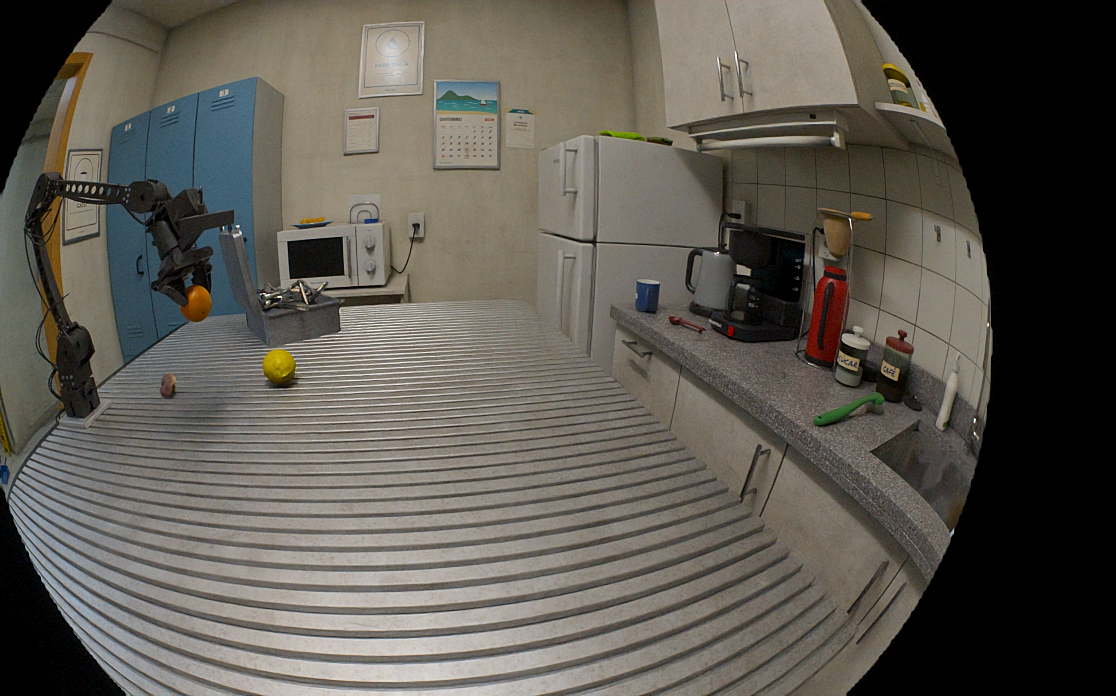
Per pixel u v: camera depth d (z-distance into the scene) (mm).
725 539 414
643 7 1635
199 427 650
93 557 281
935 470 410
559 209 1569
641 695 238
